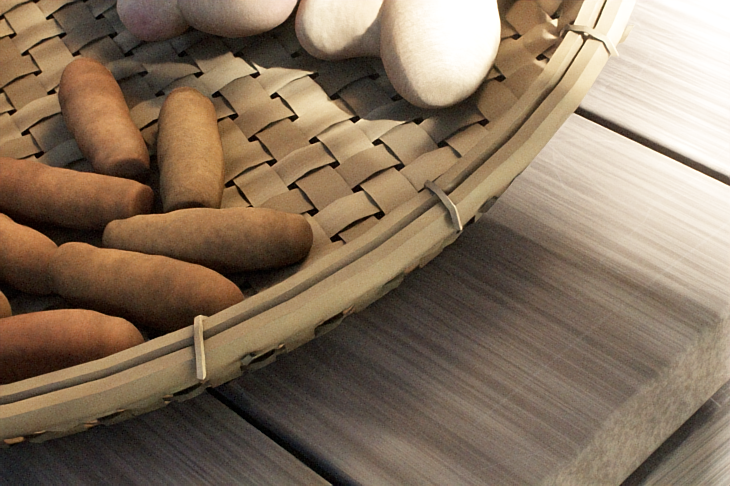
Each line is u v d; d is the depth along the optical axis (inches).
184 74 21.79
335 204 19.26
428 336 17.65
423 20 19.62
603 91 19.82
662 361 16.67
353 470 16.58
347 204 19.22
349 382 17.44
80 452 17.60
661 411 16.85
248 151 20.35
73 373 16.02
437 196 16.68
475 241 18.51
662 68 19.87
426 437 16.67
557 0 21.07
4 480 17.56
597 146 19.17
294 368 17.76
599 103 19.68
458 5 19.71
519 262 18.12
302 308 15.99
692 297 17.19
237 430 17.32
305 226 18.58
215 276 17.93
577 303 17.50
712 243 17.67
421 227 16.40
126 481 17.16
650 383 16.54
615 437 16.45
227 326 16.08
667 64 19.91
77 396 15.81
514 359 17.14
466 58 19.41
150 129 21.15
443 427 16.71
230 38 22.16
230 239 18.38
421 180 19.26
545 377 16.87
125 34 22.79
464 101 20.14
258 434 17.22
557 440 16.26
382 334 17.83
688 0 20.69
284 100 20.97
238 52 22.10
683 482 17.49
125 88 21.87
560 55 17.78
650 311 17.18
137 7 21.33
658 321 17.06
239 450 17.12
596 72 17.67
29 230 19.27
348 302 16.24
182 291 17.85
